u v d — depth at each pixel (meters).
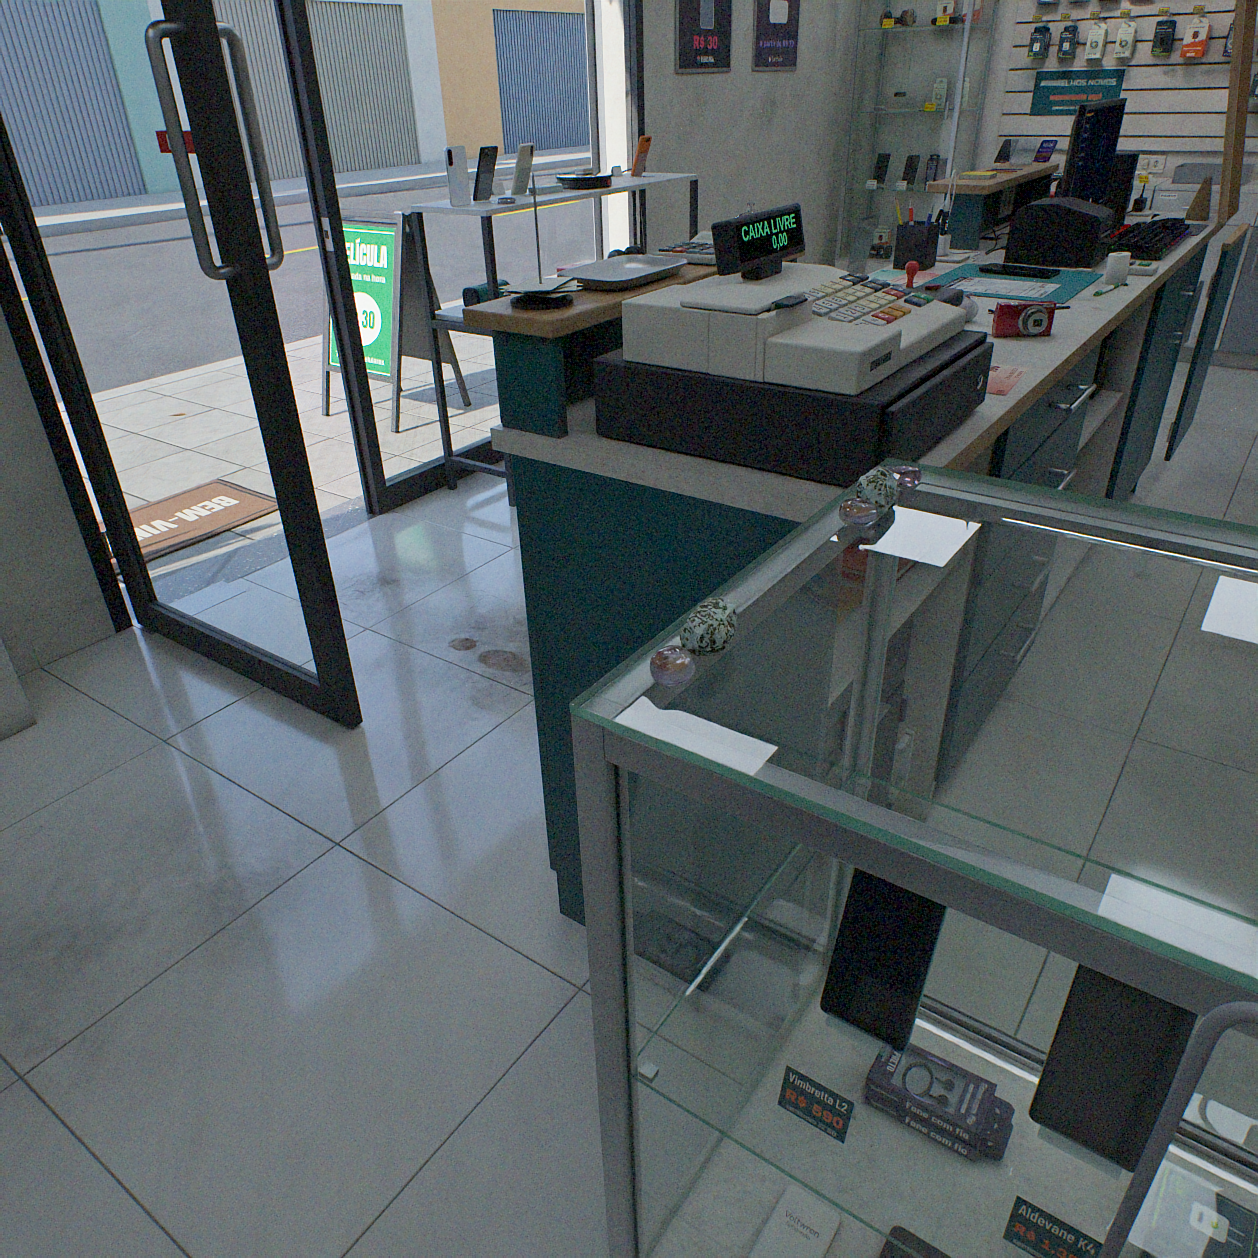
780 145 4.724
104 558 2.492
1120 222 2.549
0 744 2.149
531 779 1.989
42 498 2.323
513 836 1.840
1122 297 1.827
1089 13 4.520
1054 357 1.465
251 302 1.681
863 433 0.982
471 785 1.977
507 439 1.234
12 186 2.007
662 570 1.174
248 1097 1.378
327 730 2.161
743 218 1.146
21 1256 1.198
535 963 1.575
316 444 3.901
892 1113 1.060
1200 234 2.463
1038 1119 0.696
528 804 1.920
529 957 1.586
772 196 4.798
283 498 1.897
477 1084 1.387
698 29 3.913
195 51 1.487
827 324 1.059
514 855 1.794
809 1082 0.702
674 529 1.134
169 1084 1.400
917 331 1.102
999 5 4.729
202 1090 1.390
